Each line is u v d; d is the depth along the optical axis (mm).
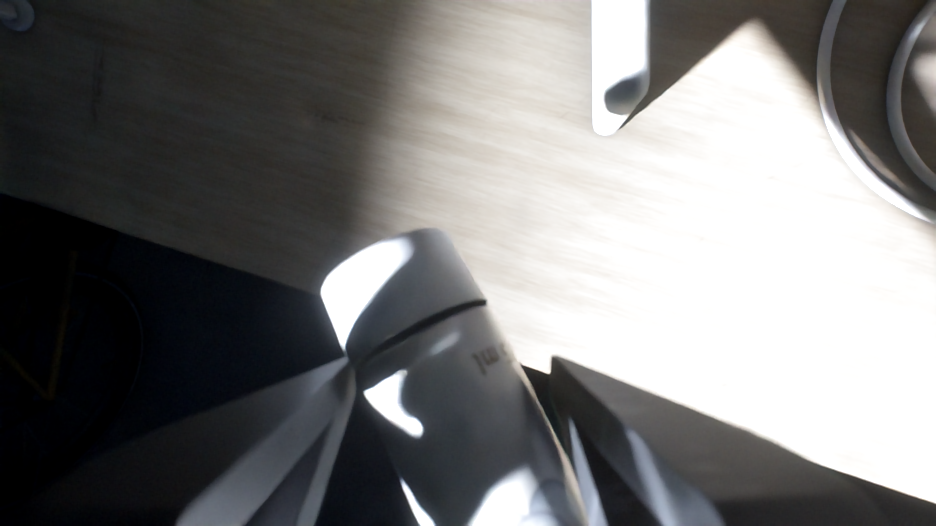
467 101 380
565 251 380
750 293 365
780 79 349
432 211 392
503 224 385
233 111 407
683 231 367
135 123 420
